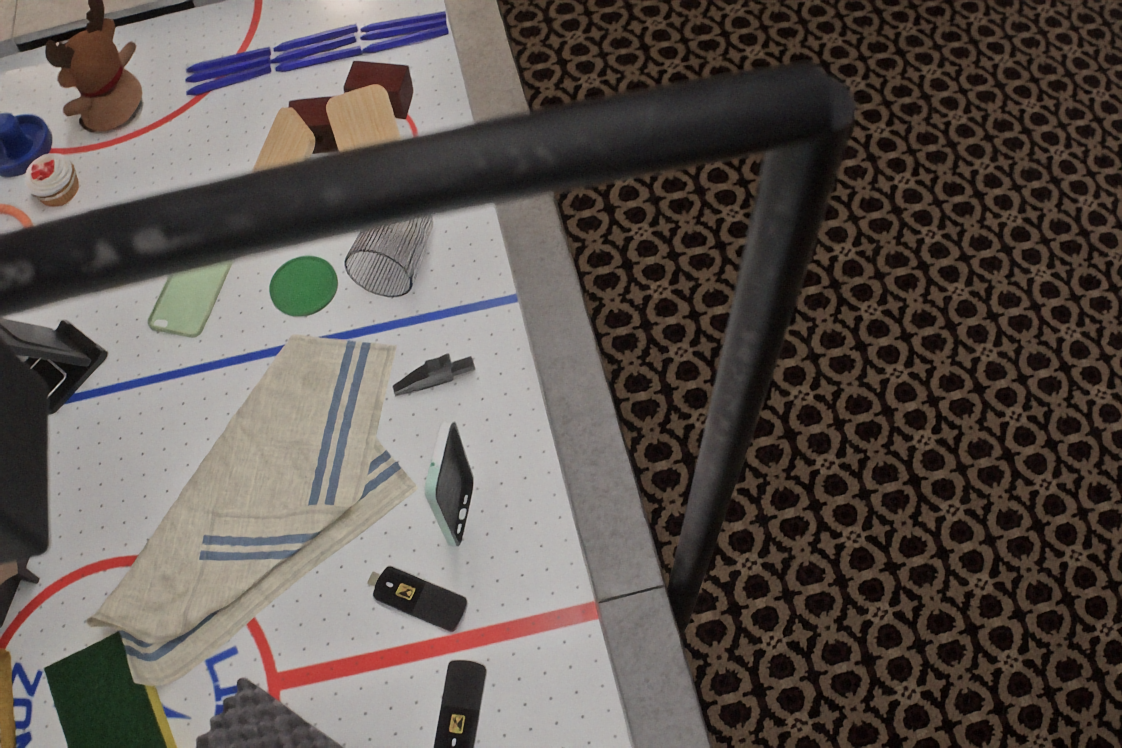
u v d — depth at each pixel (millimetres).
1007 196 2174
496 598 1021
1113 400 1948
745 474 1891
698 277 2085
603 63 2354
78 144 1299
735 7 2438
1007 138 2249
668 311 2049
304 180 364
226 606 1017
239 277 1197
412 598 1008
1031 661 1722
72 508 1067
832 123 392
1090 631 1742
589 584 1026
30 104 1336
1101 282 2073
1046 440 1912
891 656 1734
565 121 374
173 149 1289
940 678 1714
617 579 998
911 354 2000
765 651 1743
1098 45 2390
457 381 1130
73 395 1129
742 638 1754
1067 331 2020
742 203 2167
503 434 1101
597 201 2173
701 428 1934
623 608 985
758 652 1743
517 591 1024
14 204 1257
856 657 1735
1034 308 2045
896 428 1928
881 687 1710
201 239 361
